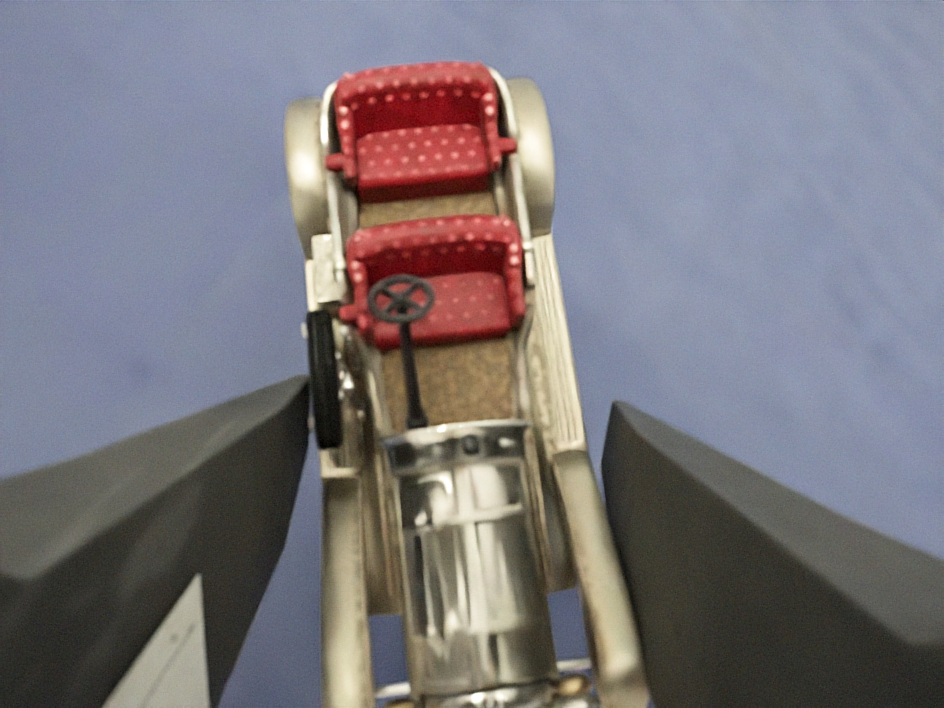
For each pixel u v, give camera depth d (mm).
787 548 58
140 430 138
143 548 57
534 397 101
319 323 88
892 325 163
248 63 172
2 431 136
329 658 83
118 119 163
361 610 86
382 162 97
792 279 165
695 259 164
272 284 152
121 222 154
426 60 178
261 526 82
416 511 85
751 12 195
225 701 123
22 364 141
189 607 66
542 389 102
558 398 102
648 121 178
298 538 134
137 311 147
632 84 181
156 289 149
